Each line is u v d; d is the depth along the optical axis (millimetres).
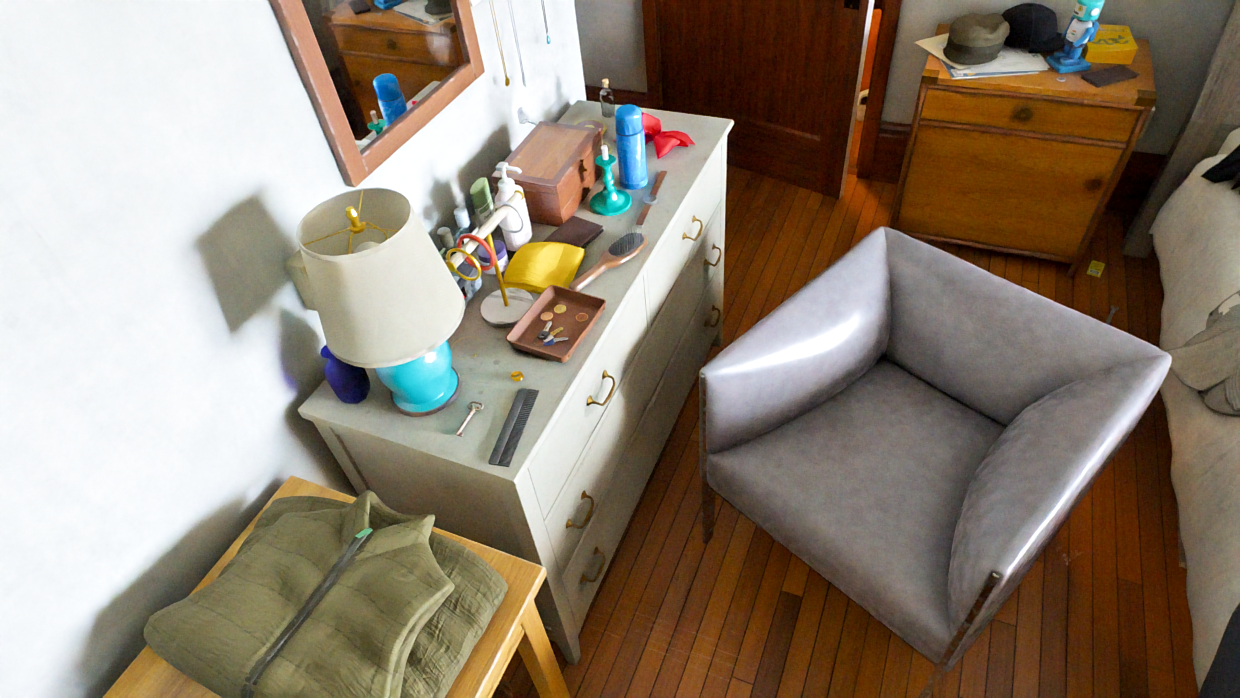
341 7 1292
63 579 1077
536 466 1345
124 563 1163
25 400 971
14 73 876
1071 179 2466
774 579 1987
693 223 1932
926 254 1763
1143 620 1832
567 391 1370
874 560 1523
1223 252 1868
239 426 1314
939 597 1461
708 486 1873
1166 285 2157
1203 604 1479
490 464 1267
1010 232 2683
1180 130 2438
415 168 1600
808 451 1683
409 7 1450
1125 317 2542
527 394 1368
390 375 1277
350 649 1059
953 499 1574
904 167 2656
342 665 1038
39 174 925
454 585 1145
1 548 986
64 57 921
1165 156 2718
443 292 1190
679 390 2206
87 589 1115
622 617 1948
